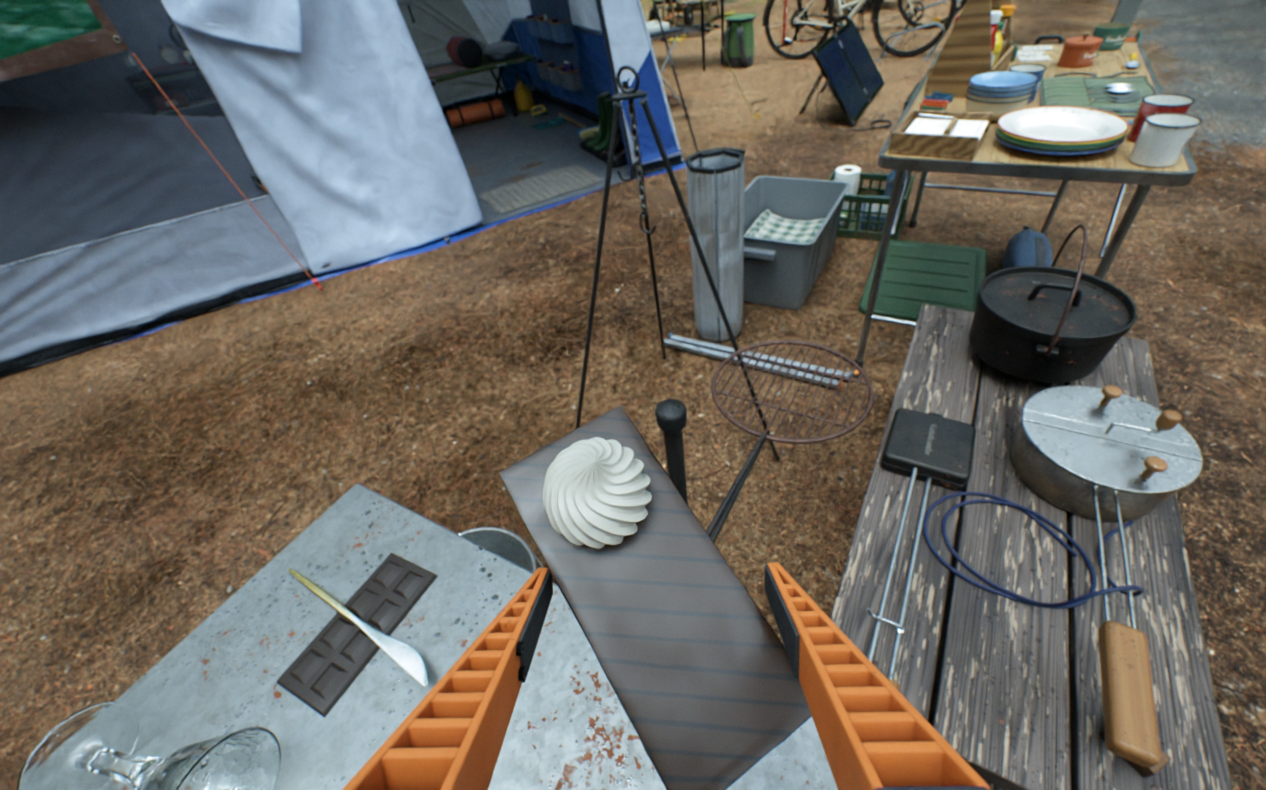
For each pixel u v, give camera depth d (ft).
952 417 3.131
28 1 5.889
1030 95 4.330
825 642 0.477
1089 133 3.831
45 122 7.002
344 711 1.365
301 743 1.321
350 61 8.044
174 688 1.464
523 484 0.608
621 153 11.492
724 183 5.078
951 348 3.584
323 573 1.686
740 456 5.035
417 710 0.393
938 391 3.302
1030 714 2.000
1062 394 2.772
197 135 7.708
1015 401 3.166
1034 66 4.675
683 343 6.295
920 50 15.213
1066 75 5.173
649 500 0.568
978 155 3.994
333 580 1.662
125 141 7.413
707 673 0.525
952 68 4.938
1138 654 1.822
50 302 7.759
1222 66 11.627
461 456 5.476
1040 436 2.588
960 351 3.551
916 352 3.596
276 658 1.494
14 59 6.060
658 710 0.510
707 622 0.546
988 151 4.027
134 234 7.866
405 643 1.438
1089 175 3.615
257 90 7.747
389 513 1.836
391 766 0.353
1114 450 2.478
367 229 9.056
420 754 0.353
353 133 8.413
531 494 0.602
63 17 6.014
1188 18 14.971
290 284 8.908
